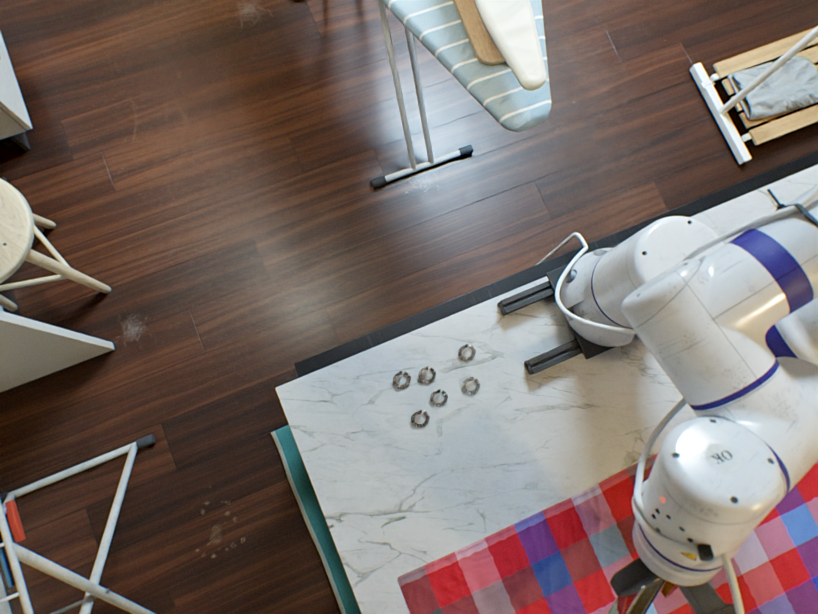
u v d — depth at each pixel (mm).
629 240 936
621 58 2201
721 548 539
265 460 1833
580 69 2179
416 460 1107
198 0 2112
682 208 1251
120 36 2063
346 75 2101
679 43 2233
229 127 2030
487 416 1133
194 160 1998
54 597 1715
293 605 1761
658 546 589
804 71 2148
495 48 1136
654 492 561
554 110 2139
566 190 2083
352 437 1106
